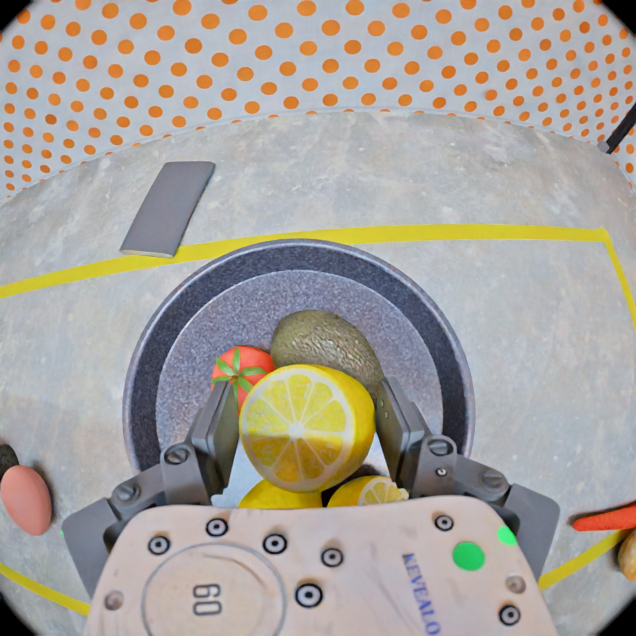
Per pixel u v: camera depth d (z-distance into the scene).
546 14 0.187
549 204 0.325
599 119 0.326
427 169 0.339
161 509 0.061
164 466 0.082
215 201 0.328
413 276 0.290
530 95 0.322
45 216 0.343
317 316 0.213
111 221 0.327
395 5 0.224
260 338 0.270
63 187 0.361
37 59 0.184
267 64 0.297
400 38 0.267
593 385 0.245
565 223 0.315
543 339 0.265
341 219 0.314
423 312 0.248
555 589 0.172
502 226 0.310
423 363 0.259
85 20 0.171
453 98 0.351
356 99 0.360
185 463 0.084
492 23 0.225
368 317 0.274
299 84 0.332
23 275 0.309
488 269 0.292
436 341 0.248
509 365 0.258
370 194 0.325
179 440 0.240
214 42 0.255
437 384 0.252
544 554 0.052
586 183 0.344
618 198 0.338
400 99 0.360
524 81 0.300
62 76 0.226
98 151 0.365
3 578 0.162
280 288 0.286
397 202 0.321
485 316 0.275
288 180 0.334
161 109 0.330
